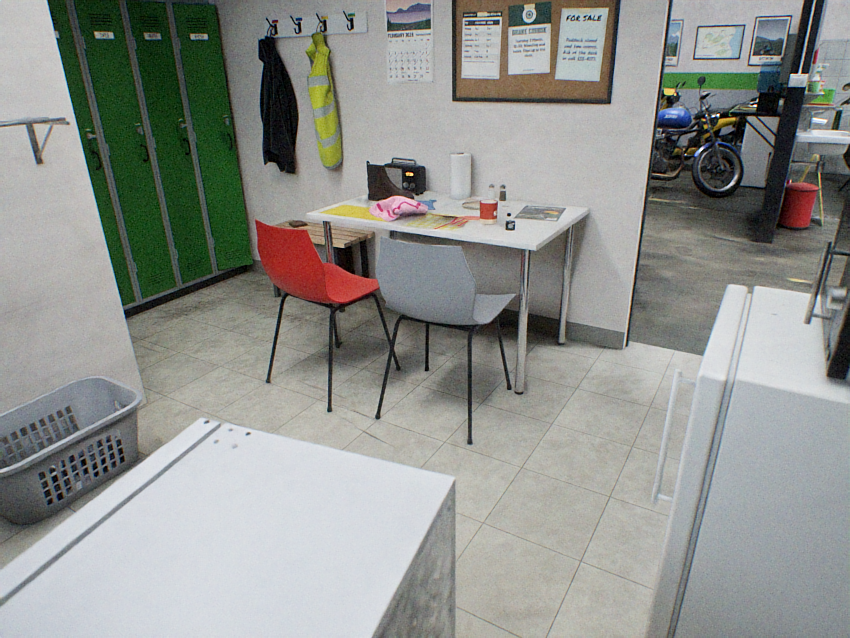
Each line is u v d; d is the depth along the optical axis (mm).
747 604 1211
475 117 2965
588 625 1538
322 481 805
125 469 2180
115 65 3155
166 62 3410
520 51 2721
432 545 745
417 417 2476
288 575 655
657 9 2377
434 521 739
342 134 3434
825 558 1088
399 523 728
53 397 2198
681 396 2582
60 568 668
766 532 1131
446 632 880
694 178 6245
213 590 638
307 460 849
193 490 792
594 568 1714
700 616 1284
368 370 2866
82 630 592
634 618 1554
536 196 2952
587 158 2750
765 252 4478
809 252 4459
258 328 3356
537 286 3137
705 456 1141
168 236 3659
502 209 2816
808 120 4459
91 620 603
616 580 1672
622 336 2988
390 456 2232
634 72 2510
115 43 3131
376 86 3197
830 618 1126
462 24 2817
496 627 1540
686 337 3130
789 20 7171
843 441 996
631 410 2488
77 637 585
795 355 1125
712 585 1239
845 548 1061
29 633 589
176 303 3744
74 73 2981
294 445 883
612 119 2628
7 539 1859
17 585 647
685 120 6219
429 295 2147
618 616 1561
